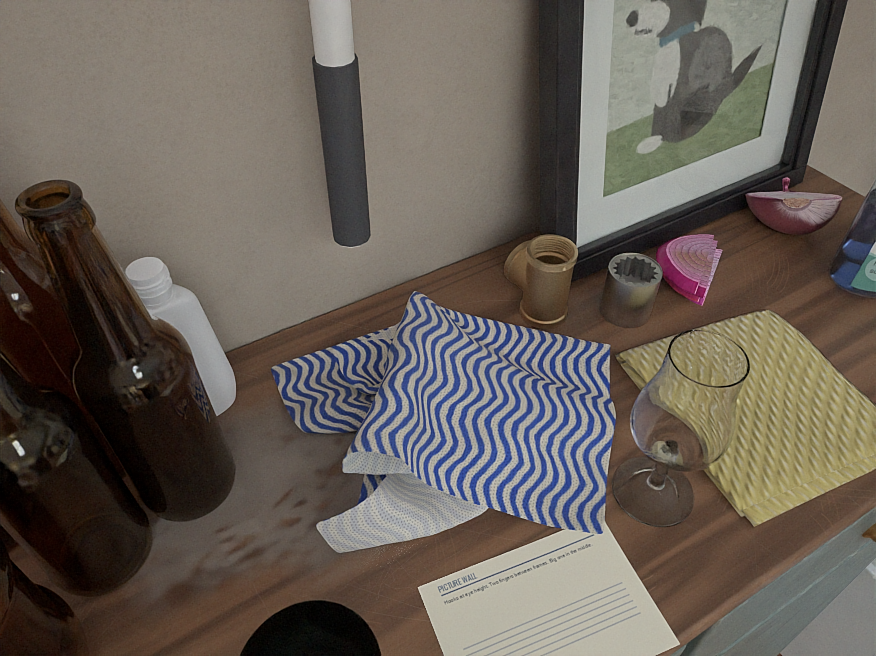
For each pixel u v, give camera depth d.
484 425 0.453
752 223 0.647
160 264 0.402
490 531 0.428
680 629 0.385
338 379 0.512
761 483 0.443
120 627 0.388
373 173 0.506
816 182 0.694
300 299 0.547
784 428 0.473
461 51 0.479
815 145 0.824
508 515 0.435
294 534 0.427
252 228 0.481
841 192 0.681
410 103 0.484
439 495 0.438
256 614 0.393
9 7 0.330
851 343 0.538
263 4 0.390
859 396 0.495
